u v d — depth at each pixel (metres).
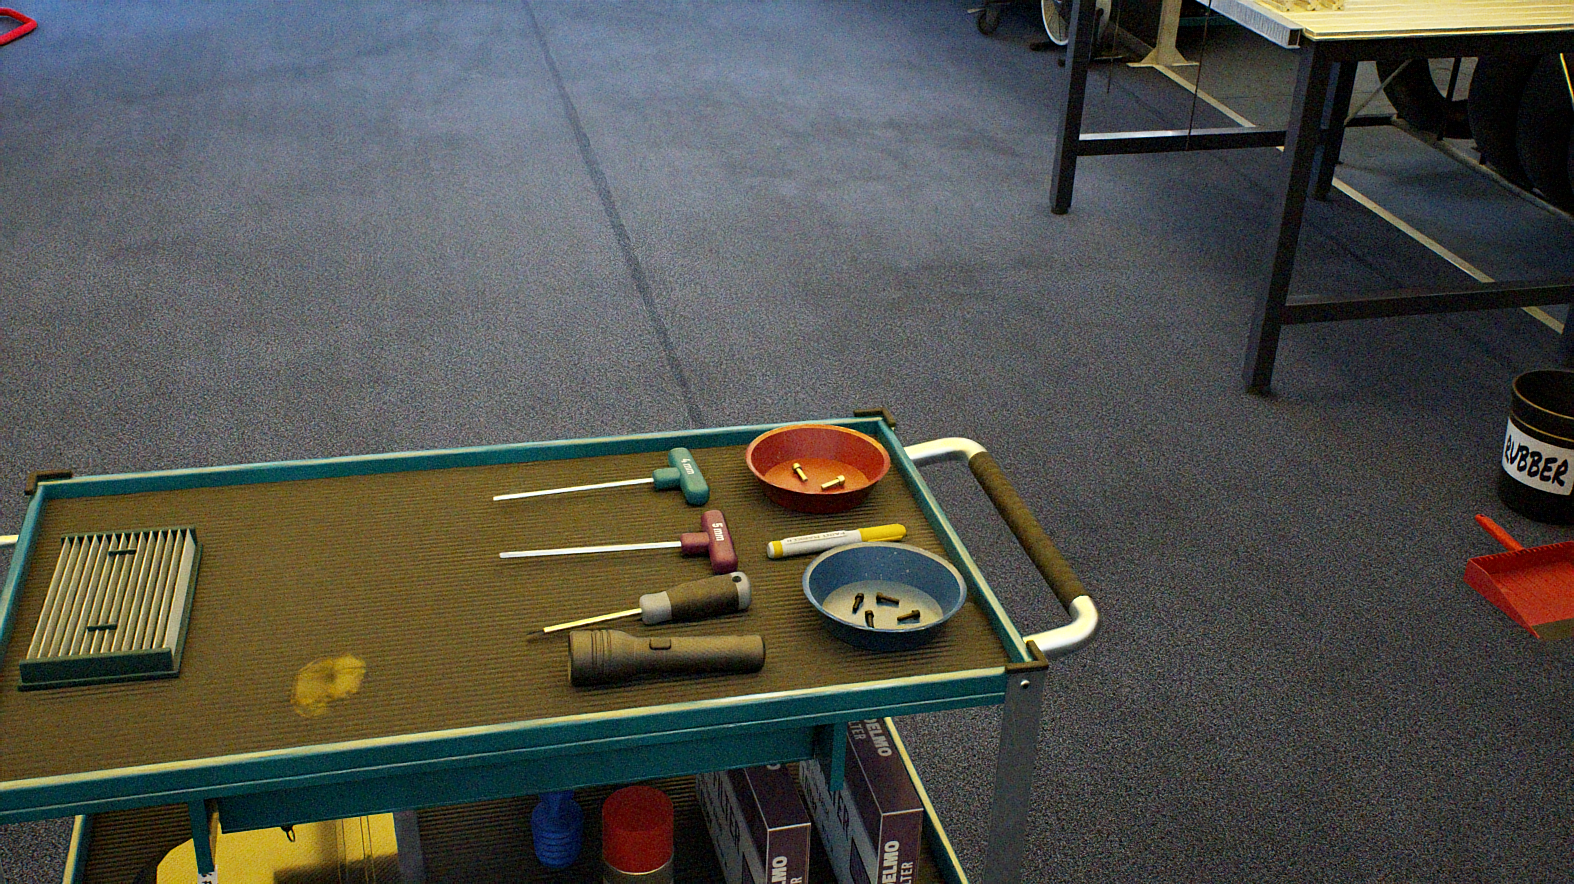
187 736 1.346
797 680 1.444
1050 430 3.749
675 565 1.598
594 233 4.693
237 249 4.487
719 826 1.716
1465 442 3.775
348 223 4.685
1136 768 2.719
